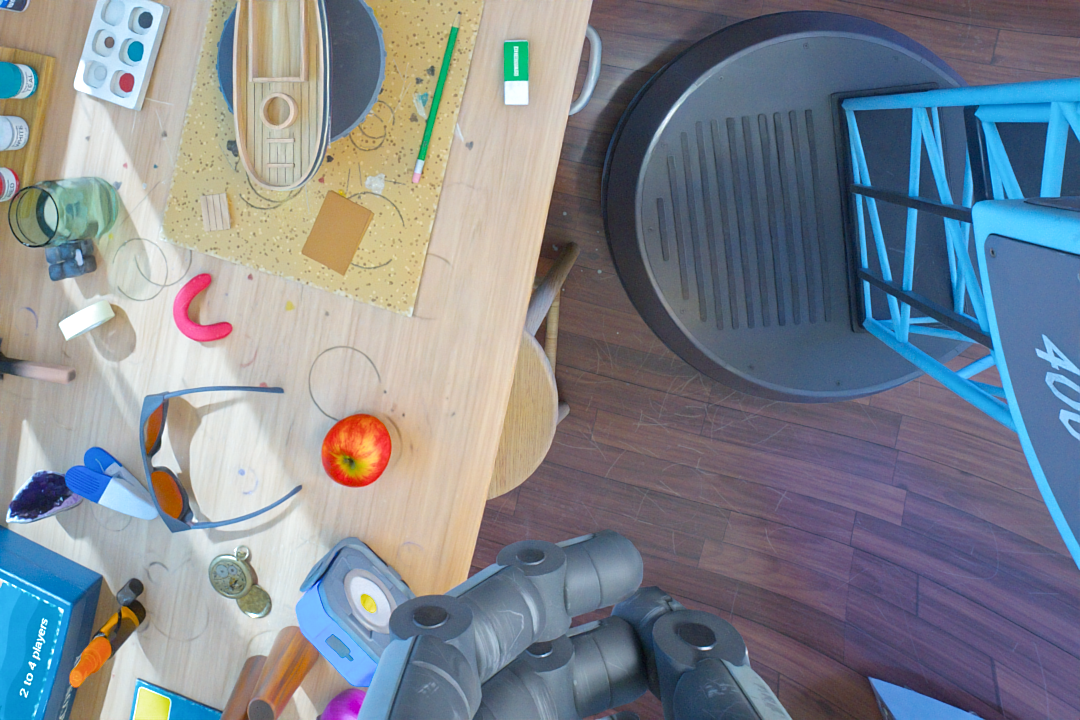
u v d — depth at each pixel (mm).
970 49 1265
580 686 212
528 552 224
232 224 791
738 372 1079
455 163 736
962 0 1270
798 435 1324
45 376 809
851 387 1038
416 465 740
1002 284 284
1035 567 1245
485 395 725
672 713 209
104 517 828
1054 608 1244
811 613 1313
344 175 761
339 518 759
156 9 807
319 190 768
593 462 1415
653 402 1390
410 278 742
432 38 741
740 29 1146
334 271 762
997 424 1249
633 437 1398
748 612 1337
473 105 733
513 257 721
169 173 814
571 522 1422
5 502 863
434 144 739
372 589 696
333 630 634
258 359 784
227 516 790
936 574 1271
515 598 204
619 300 1410
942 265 991
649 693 1378
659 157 1112
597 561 219
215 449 795
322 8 707
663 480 1382
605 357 1414
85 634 816
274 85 715
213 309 798
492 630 195
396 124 749
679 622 221
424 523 737
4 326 865
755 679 200
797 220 1063
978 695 1267
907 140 1006
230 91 768
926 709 1248
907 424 1279
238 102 720
